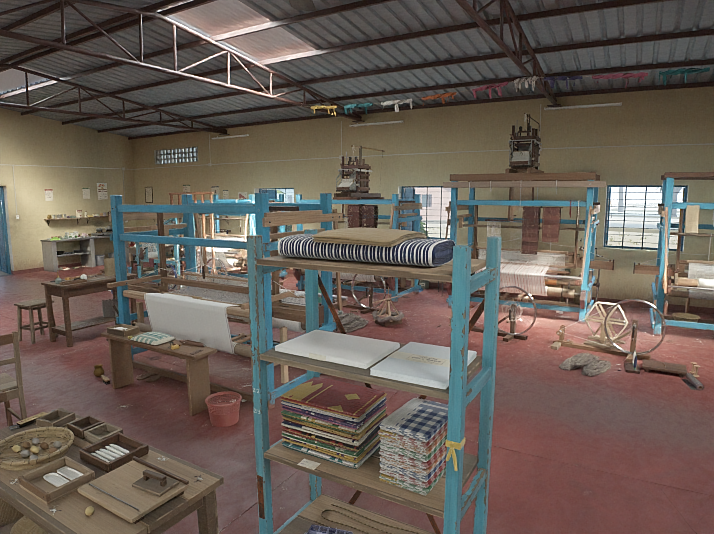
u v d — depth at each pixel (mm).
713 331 6438
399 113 9658
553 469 3222
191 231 5818
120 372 4641
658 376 4855
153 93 9403
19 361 3466
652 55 6241
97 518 1673
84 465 2017
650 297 7822
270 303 4099
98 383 4738
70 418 2387
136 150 13914
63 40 4802
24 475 1846
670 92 7303
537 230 7110
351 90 8750
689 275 6345
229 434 3743
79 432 2238
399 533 1876
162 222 5238
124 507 1686
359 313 7636
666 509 2748
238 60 6971
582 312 6913
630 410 4091
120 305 5096
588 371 4939
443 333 6509
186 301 4555
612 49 6178
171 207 4514
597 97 7841
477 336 6359
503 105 8626
